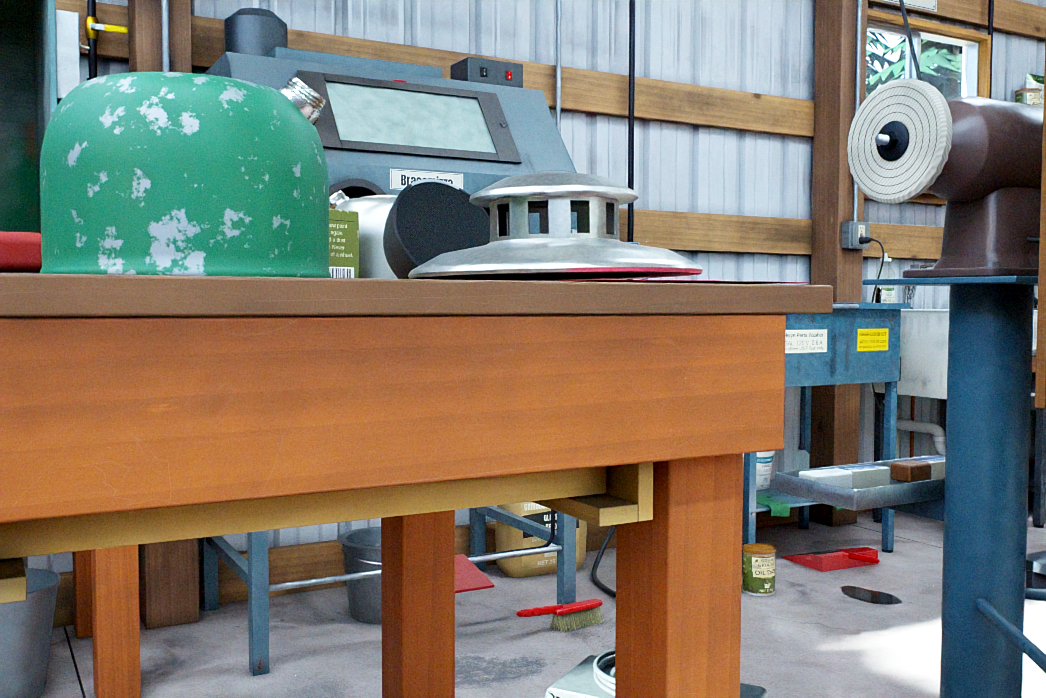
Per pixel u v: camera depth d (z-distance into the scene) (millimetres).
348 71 2589
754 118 3815
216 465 472
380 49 3070
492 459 544
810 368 3289
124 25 2711
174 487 463
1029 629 2705
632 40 3470
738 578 685
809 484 1361
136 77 510
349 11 3055
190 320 463
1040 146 1245
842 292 3893
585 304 566
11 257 702
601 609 2869
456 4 3228
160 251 498
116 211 497
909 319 3812
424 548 1081
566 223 662
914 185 1182
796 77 3961
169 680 2323
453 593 1101
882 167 1224
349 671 2383
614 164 3557
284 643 2576
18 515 431
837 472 1407
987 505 1280
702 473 665
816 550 3558
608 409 580
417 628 1081
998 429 1272
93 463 445
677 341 602
